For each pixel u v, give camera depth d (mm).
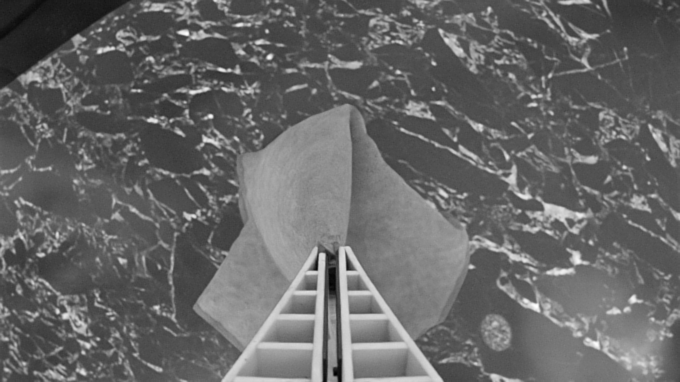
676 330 282
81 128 301
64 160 298
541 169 299
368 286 131
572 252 291
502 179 298
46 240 289
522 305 286
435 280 284
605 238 292
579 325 283
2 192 294
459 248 277
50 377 274
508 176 298
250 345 100
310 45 311
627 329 283
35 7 472
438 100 305
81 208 293
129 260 288
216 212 293
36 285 284
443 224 266
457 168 299
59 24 553
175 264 288
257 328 278
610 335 282
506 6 317
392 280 285
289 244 194
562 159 300
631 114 306
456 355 281
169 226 292
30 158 298
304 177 200
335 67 308
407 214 262
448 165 299
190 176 297
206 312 276
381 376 103
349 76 307
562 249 291
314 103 304
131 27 313
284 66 308
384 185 248
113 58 309
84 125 302
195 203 294
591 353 280
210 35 312
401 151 300
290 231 187
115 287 285
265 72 308
